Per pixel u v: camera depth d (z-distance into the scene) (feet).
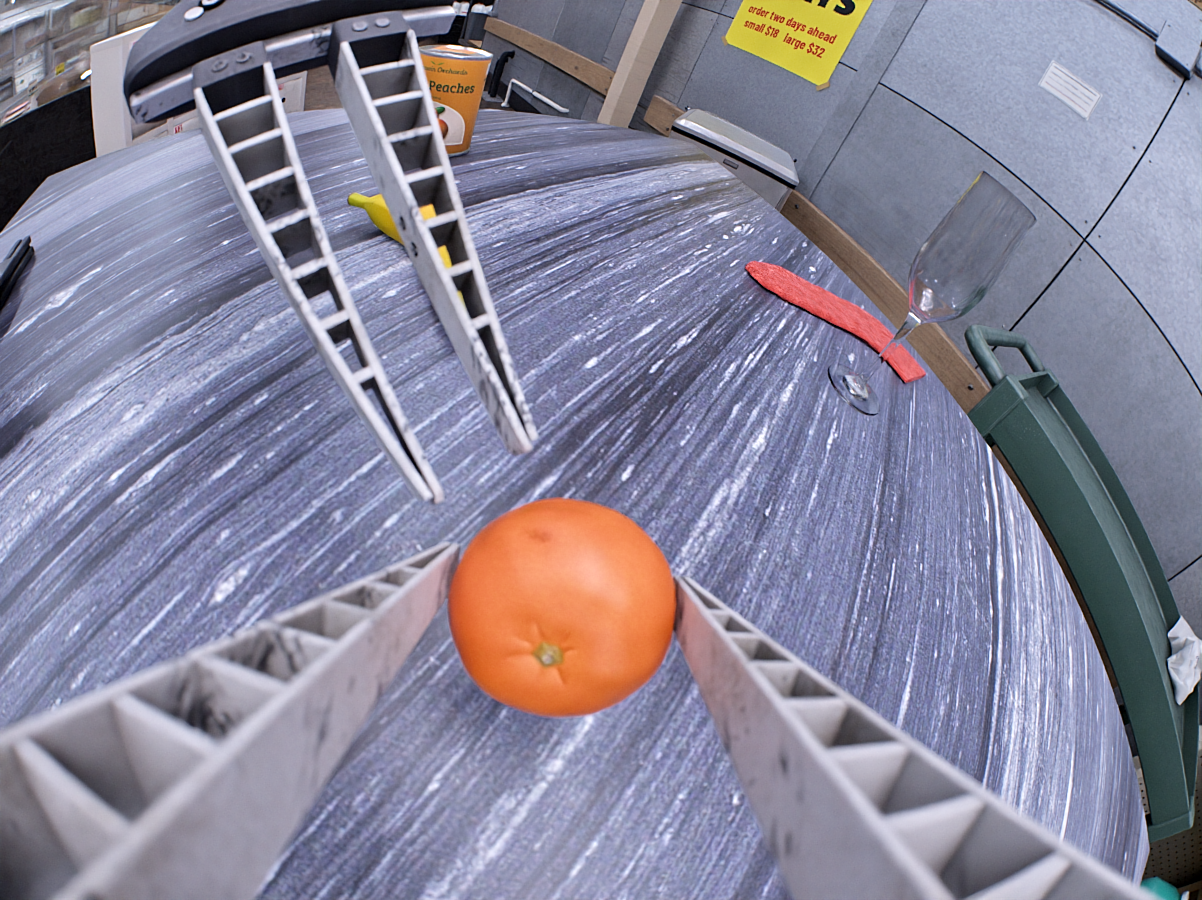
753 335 1.227
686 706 0.619
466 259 0.334
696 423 0.949
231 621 0.477
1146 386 1.986
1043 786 0.681
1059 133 1.965
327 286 0.308
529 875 0.431
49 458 0.437
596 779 0.527
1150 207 1.516
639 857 0.478
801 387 1.162
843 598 0.817
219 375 0.657
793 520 0.886
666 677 0.637
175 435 0.571
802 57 3.739
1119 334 2.117
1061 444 1.866
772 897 0.472
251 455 0.609
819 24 3.369
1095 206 1.963
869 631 0.792
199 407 0.613
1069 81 1.631
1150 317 1.833
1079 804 0.667
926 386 1.505
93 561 0.415
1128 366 2.104
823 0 3.167
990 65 2.180
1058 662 0.946
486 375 0.335
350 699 0.177
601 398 0.903
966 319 3.333
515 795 0.488
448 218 0.320
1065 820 0.629
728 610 0.321
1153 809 0.724
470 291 0.347
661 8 4.582
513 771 0.505
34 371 0.479
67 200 0.731
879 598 0.846
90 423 0.506
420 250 0.325
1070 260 2.334
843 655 0.745
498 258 1.070
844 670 0.728
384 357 0.796
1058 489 1.370
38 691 0.274
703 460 0.897
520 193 1.315
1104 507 1.754
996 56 2.082
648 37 4.969
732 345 1.161
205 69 0.205
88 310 0.601
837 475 1.011
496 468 0.744
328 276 0.292
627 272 1.205
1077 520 1.301
